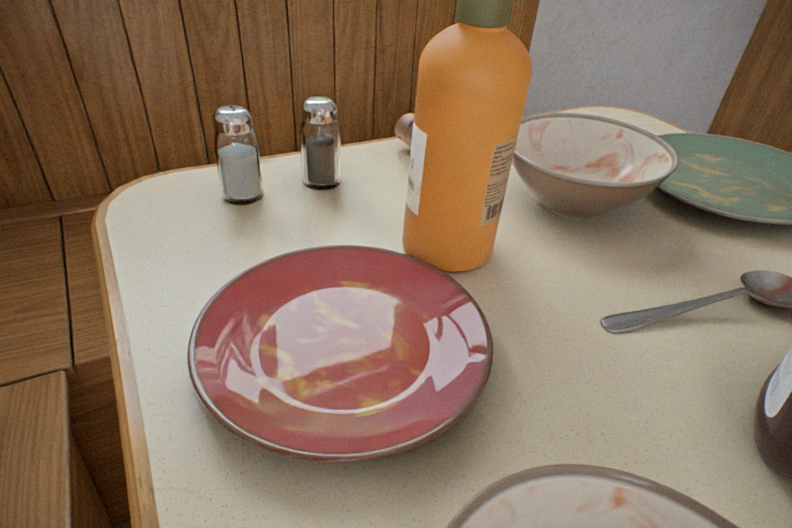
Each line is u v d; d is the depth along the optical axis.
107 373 0.798
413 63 1.221
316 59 1.115
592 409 0.352
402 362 0.361
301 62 1.105
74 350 0.759
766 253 0.506
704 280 0.469
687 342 0.407
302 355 0.361
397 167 0.602
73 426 0.824
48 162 1.004
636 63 1.561
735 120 1.803
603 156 0.581
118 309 0.399
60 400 0.693
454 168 0.400
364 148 0.635
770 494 0.314
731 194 0.574
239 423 0.304
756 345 0.409
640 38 1.516
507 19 0.369
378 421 0.319
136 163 1.070
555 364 0.380
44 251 0.925
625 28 1.471
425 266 0.429
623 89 1.596
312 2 1.053
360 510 0.289
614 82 1.563
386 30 1.149
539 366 0.378
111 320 0.391
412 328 0.388
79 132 0.998
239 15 1.008
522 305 0.428
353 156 0.617
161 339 0.377
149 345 0.372
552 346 0.394
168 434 0.319
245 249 0.465
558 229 0.520
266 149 1.172
